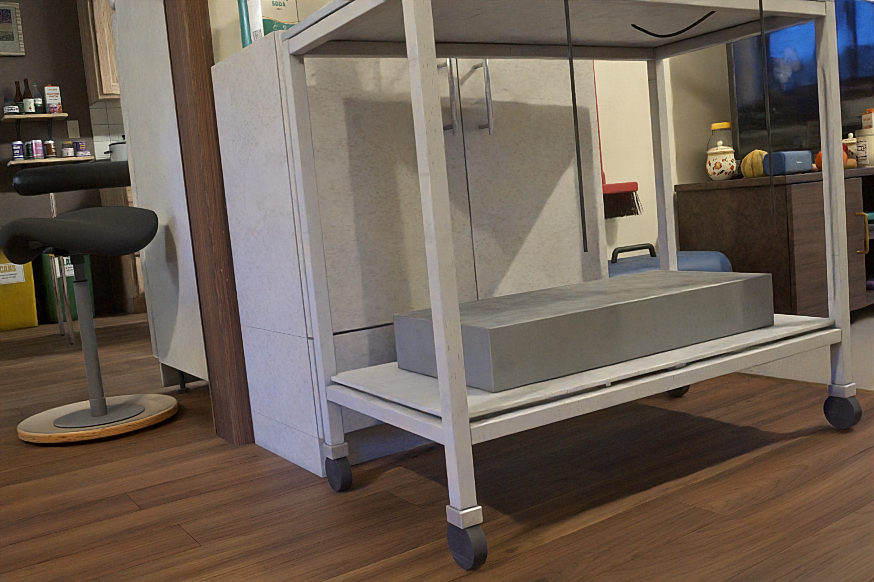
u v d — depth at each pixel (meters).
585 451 1.641
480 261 1.799
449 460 1.151
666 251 1.946
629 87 2.597
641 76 2.626
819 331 1.577
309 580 1.174
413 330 1.454
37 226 1.977
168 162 2.224
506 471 1.567
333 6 1.268
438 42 1.606
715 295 1.507
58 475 1.802
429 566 1.185
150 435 2.086
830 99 1.536
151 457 1.883
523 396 1.228
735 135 2.620
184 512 1.500
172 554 1.310
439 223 1.105
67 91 5.373
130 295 5.193
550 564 1.155
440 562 1.195
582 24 1.555
